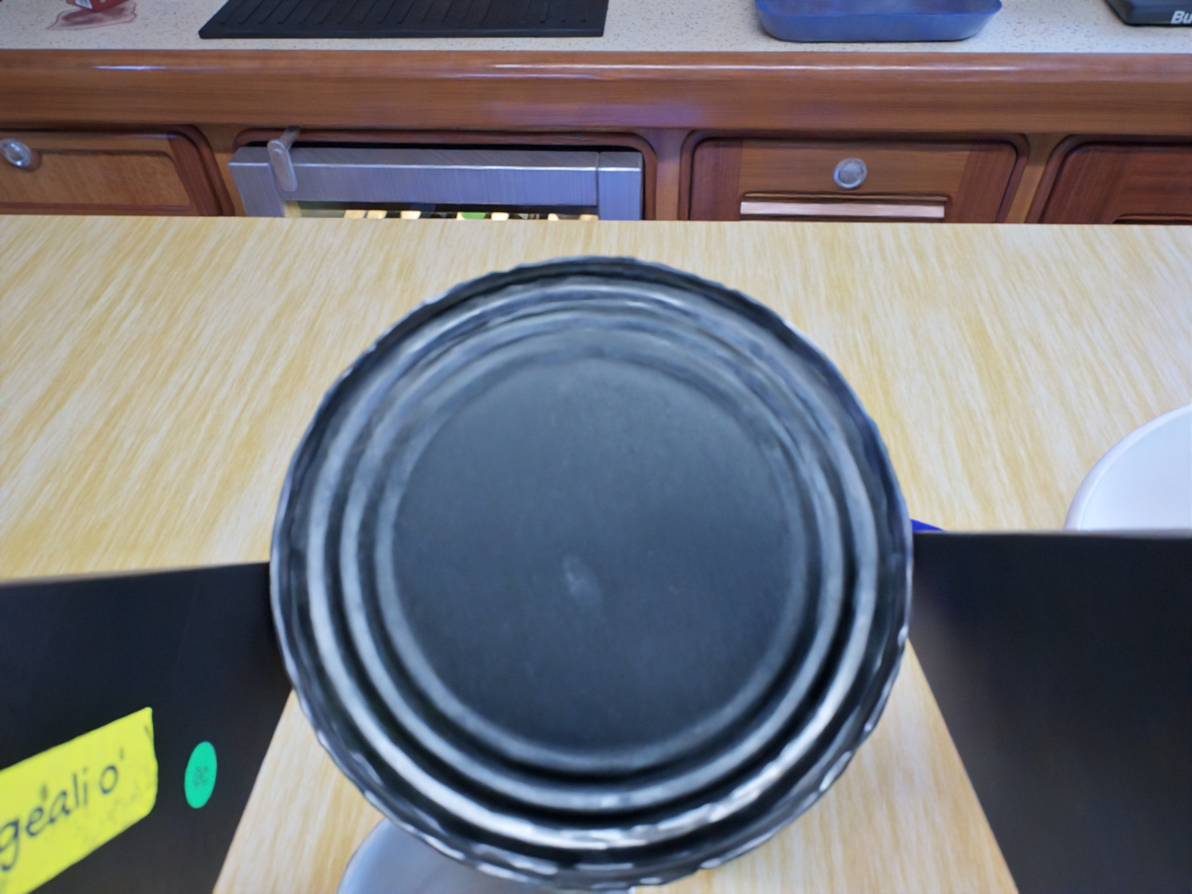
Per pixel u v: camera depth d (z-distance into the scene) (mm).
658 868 103
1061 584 77
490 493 119
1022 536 84
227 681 99
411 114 786
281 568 112
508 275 126
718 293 127
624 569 116
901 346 516
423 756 107
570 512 118
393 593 114
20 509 448
